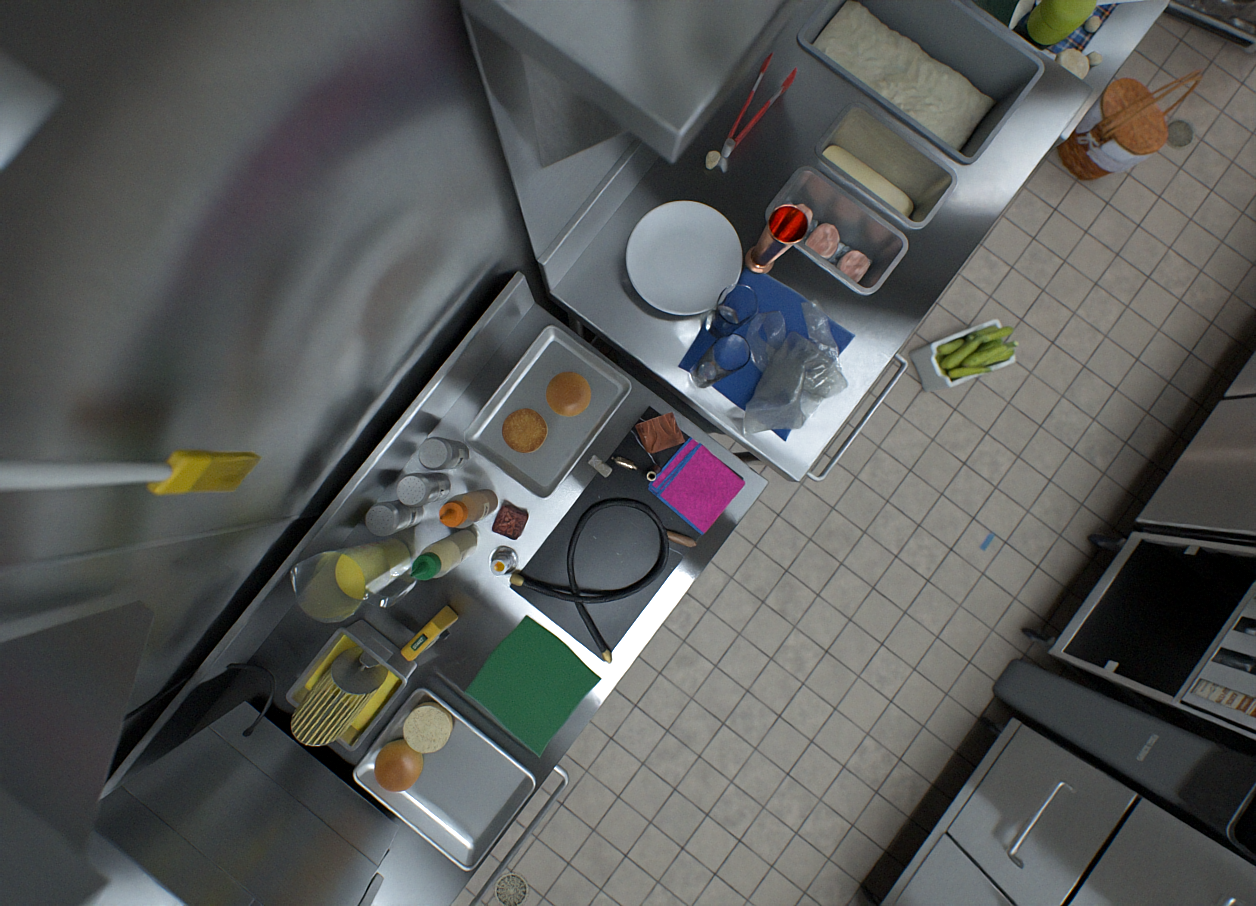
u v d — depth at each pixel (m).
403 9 0.262
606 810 1.529
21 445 0.243
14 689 0.279
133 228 0.221
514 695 0.663
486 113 0.375
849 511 1.584
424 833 0.631
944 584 1.572
